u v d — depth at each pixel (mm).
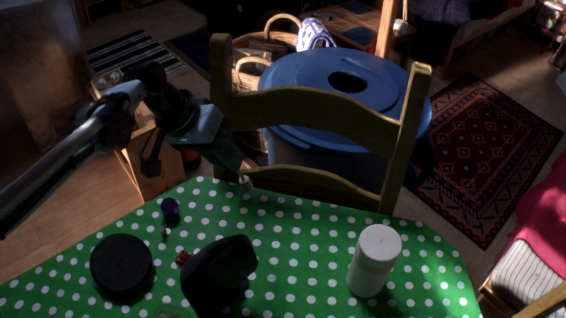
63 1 1597
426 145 1214
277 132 1100
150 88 460
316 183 911
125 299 664
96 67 2641
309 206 858
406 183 1187
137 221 801
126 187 1831
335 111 792
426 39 2604
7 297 635
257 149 2029
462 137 2220
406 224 830
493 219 1767
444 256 770
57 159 294
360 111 776
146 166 497
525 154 2143
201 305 583
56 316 617
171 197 856
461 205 1835
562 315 1037
